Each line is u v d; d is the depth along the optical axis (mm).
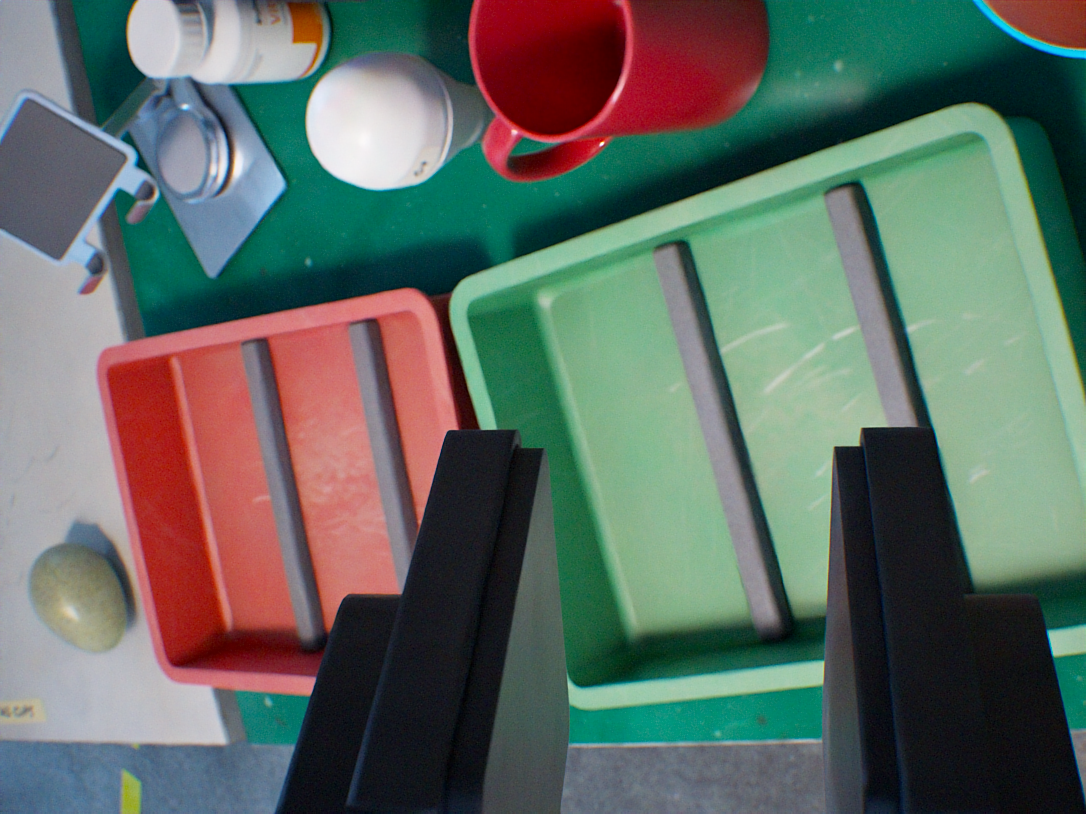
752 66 647
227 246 892
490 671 95
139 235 948
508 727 97
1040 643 103
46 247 837
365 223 822
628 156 709
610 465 744
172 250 930
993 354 611
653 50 590
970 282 611
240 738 997
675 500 723
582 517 746
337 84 667
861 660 93
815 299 658
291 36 789
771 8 648
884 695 91
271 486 885
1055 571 610
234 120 869
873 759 86
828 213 633
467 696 93
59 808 2656
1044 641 103
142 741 1052
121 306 979
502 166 654
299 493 890
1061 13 506
